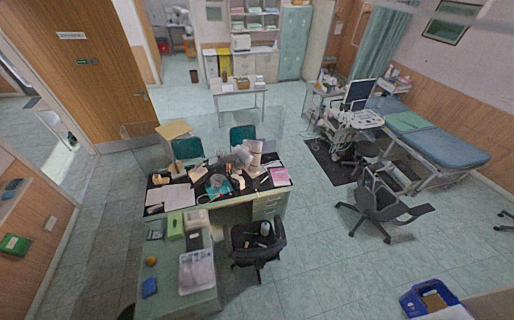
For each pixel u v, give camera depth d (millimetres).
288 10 4622
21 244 1990
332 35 5740
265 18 5001
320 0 4512
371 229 2786
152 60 4999
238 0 4616
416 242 2685
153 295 1561
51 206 2416
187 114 4591
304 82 5946
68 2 2308
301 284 2293
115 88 2987
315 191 3204
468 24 1135
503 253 2650
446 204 3120
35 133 3952
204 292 1582
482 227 2882
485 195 3270
